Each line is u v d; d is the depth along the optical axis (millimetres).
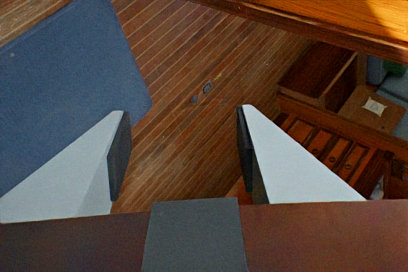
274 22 734
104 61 1960
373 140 3007
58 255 60
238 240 60
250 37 2825
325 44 3520
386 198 3284
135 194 2414
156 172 2497
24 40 1652
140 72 2149
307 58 3439
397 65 3526
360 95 3676
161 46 2213
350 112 3571
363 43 649
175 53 2311
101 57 1940
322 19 681
